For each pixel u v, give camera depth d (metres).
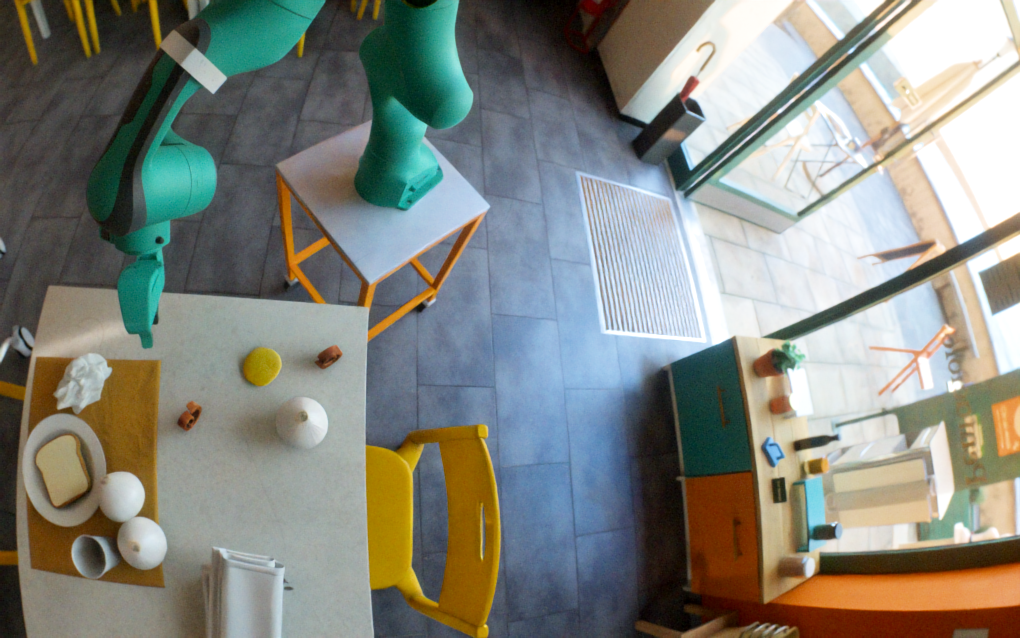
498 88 2.260
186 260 1.381
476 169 1.991
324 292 1.549
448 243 1.803
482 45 2.369
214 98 1.619
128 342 0.619
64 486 0.478
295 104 1.762
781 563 1.304
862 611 0.905
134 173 0.332
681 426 1.823
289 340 0.739
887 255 3.354
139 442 0.580
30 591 0.390
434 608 0.811
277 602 0.542
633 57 2.328
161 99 0.304
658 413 1.911
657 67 2.120
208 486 0.607
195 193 0.437
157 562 0.495
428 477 1.472
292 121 1.728
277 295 1.479
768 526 1.347
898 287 1.230
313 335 0.758
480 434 0.788
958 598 0.645
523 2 2.766
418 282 1.698
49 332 0.552
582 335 1.893
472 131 2.069
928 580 0.863
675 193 2.511
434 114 0.660
